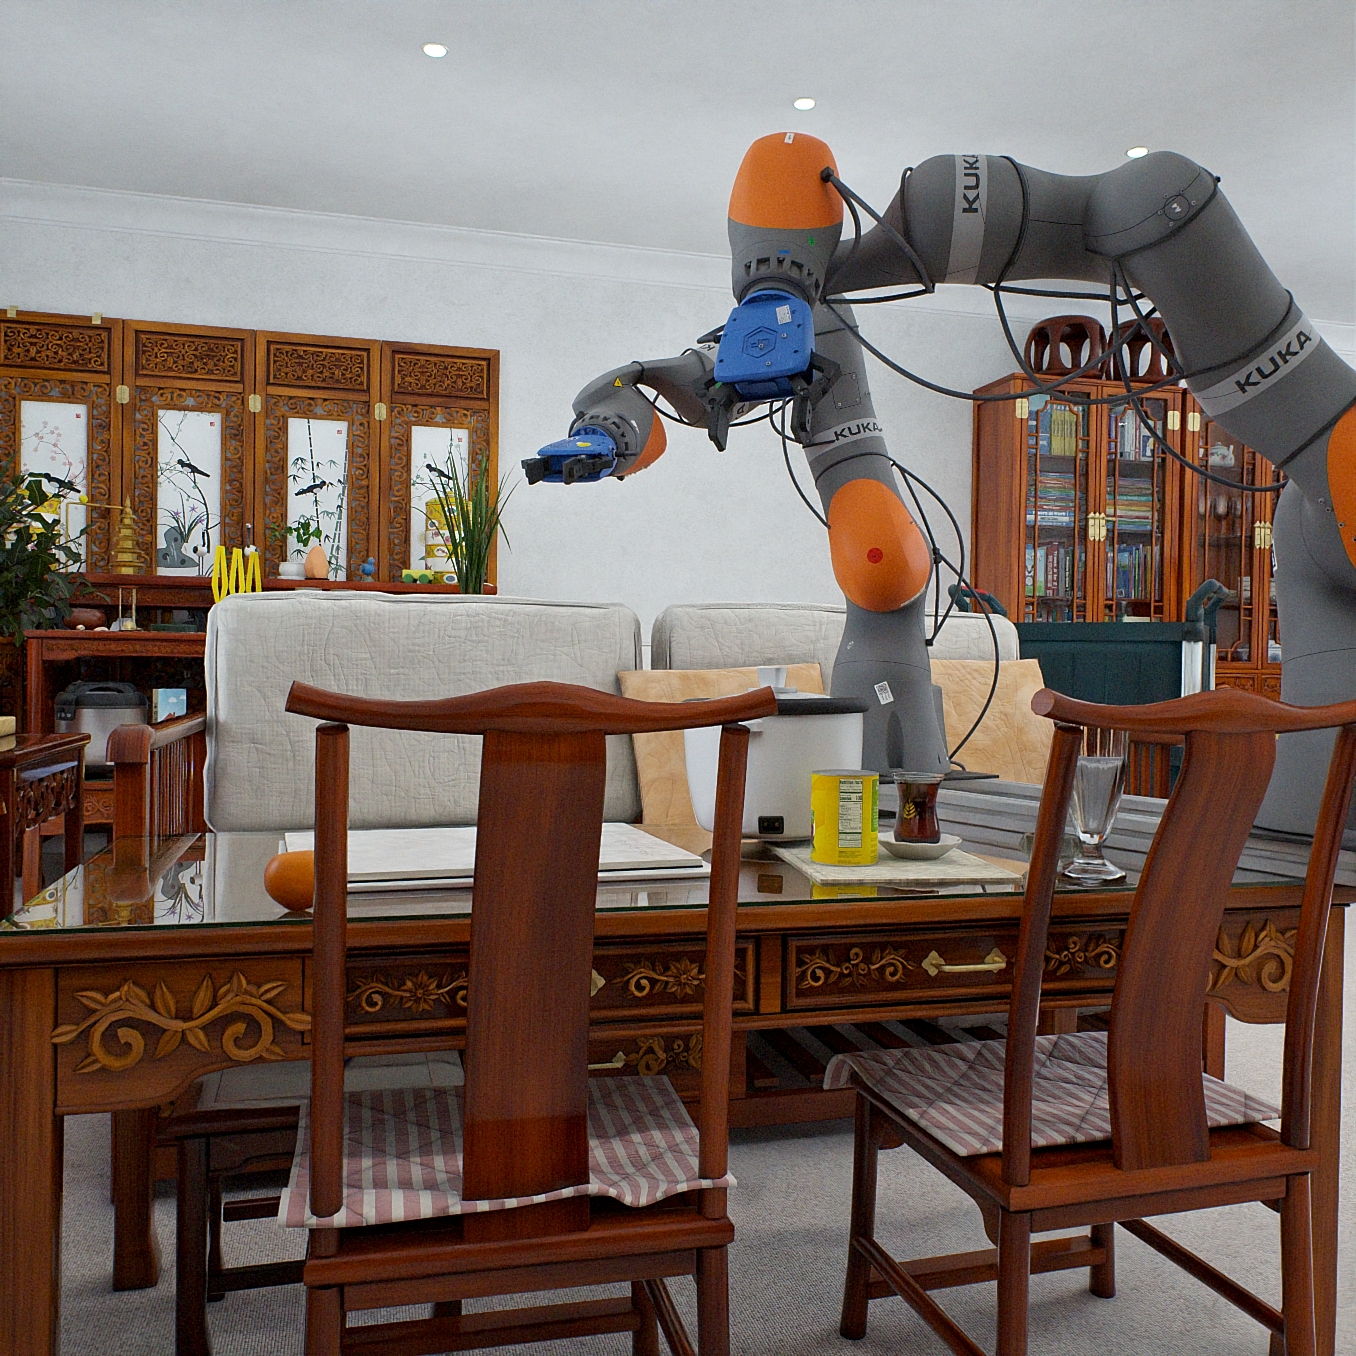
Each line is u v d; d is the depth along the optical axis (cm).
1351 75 366.4
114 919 105.6
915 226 131.2
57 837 478.6
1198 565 612.7
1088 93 380.3
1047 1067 140.1
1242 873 139.1
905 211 132.3
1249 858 137.5
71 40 356.9
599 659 248.7
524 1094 100.3
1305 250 518.1
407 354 508.2
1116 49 353.2
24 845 367.3
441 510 481.8
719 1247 102.8
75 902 112.6
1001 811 169.4
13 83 384.3
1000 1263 110.6
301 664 232.8
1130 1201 114.2
